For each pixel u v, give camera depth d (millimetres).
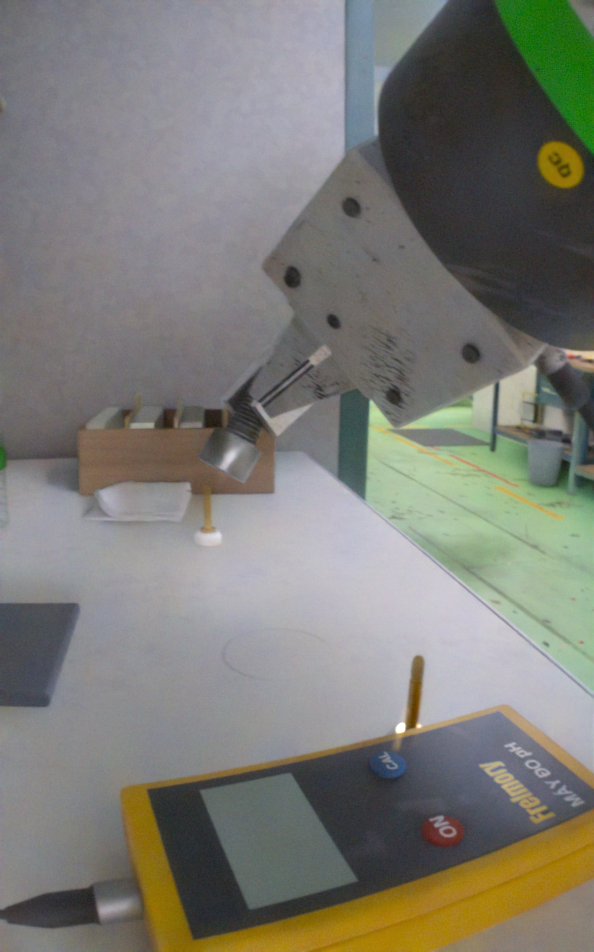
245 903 167
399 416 240
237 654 388
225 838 194
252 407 365
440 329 195
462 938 184
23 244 883
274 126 916
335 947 163
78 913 173
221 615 441
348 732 311
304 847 190
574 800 206
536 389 5494
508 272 136
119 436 716
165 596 469
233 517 661
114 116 865
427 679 360
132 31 837
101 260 914
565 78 94
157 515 648
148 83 863
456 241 139
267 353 401
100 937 184
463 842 191
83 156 871
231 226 941
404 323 205
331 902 168
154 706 330
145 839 193
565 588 2617
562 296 134
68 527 618
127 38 838
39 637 379
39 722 307
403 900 169
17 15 793
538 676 358
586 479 4566
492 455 5358
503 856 184
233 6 856
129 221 908
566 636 2193
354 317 221
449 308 187
